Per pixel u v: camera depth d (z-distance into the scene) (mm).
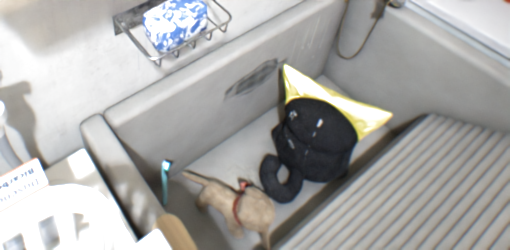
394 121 1030
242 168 976
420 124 907
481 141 811
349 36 1049
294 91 873
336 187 943
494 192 698
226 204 829
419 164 806
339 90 1144
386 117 773
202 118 883
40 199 346
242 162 988
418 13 941
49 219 504
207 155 1001
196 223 885
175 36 601
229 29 842
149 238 320
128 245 320
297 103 870
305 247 715
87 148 712
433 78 895
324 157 873
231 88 885
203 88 812
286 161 948
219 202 835
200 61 805
